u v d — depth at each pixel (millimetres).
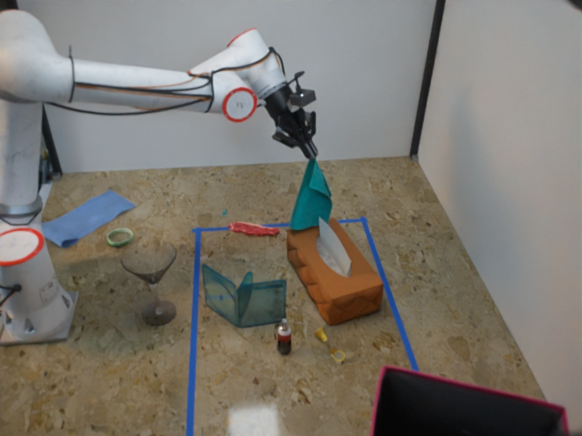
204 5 1532
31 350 1255
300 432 1117
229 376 1214
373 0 1582
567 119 1056
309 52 1649
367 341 1295
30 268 1172
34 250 1178
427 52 1694
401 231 1604
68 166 1777
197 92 1153
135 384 1194
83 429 1111
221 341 1285
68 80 1018
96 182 1755
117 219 1617
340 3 1575
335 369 1234
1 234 1215
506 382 1220
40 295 1221
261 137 1799
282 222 1623
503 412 897
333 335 1306
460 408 914
